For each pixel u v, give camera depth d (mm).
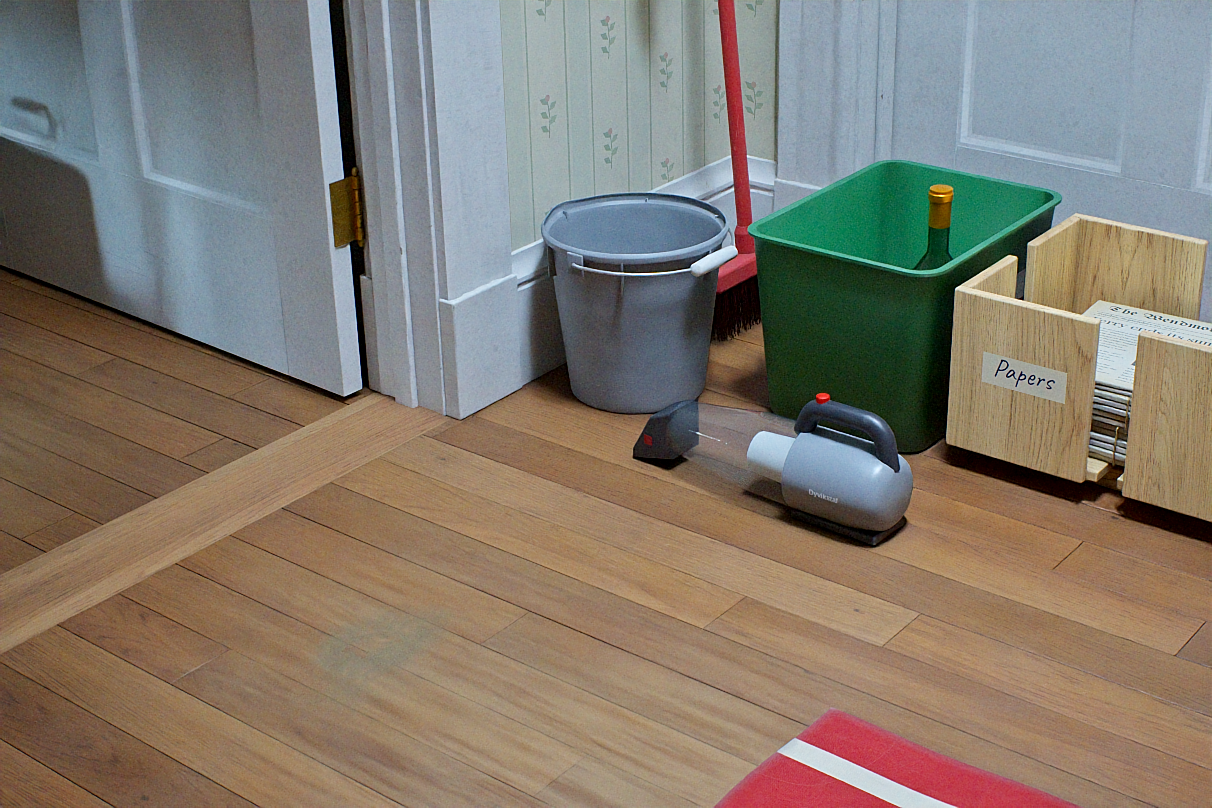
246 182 2538
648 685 1911
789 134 2794
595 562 2139
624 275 2363
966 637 1978
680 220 2570
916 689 1892
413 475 2346
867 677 1914
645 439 2344
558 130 2537
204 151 2577
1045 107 2642
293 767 1797
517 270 2526
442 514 2252
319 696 1906
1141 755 1782
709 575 2107
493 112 2392
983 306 2218
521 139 2480
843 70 2695
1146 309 2436
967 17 2659
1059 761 1777
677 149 2769
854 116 2733
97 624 2042
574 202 2562
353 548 2182
